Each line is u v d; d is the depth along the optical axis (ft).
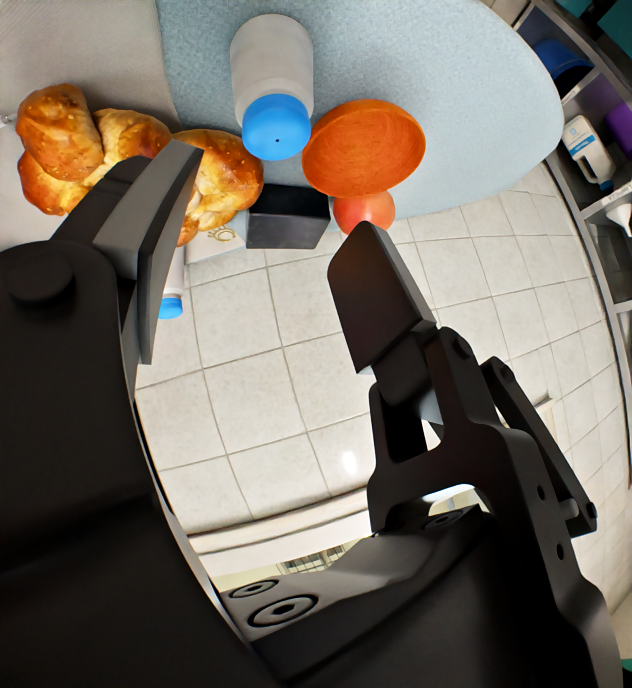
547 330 2.067
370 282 0.200
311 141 0.543
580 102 1.814
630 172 2.530
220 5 0.203
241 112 0.314
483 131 0.844
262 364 1.324
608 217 2.248
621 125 1.859
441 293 1.754
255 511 1.184
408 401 0.179
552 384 2.014
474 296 1.844
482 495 0.212
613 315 2.290
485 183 1.261
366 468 1.439
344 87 0.531
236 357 1.277
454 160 1.014
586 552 2.024
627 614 2.071
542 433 0.194
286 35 0.281
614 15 1.121
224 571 1.061
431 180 1.140
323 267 1.507
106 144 0.267
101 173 0.306
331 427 1.408
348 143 0.741
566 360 2.112
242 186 0.602
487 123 0.799
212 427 1.178
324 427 1.397
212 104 0.415
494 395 0.194
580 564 1.981
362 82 0.529
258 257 1.378
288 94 0.301
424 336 0.184
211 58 0.300
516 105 0.707
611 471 2.245
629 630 1.818
